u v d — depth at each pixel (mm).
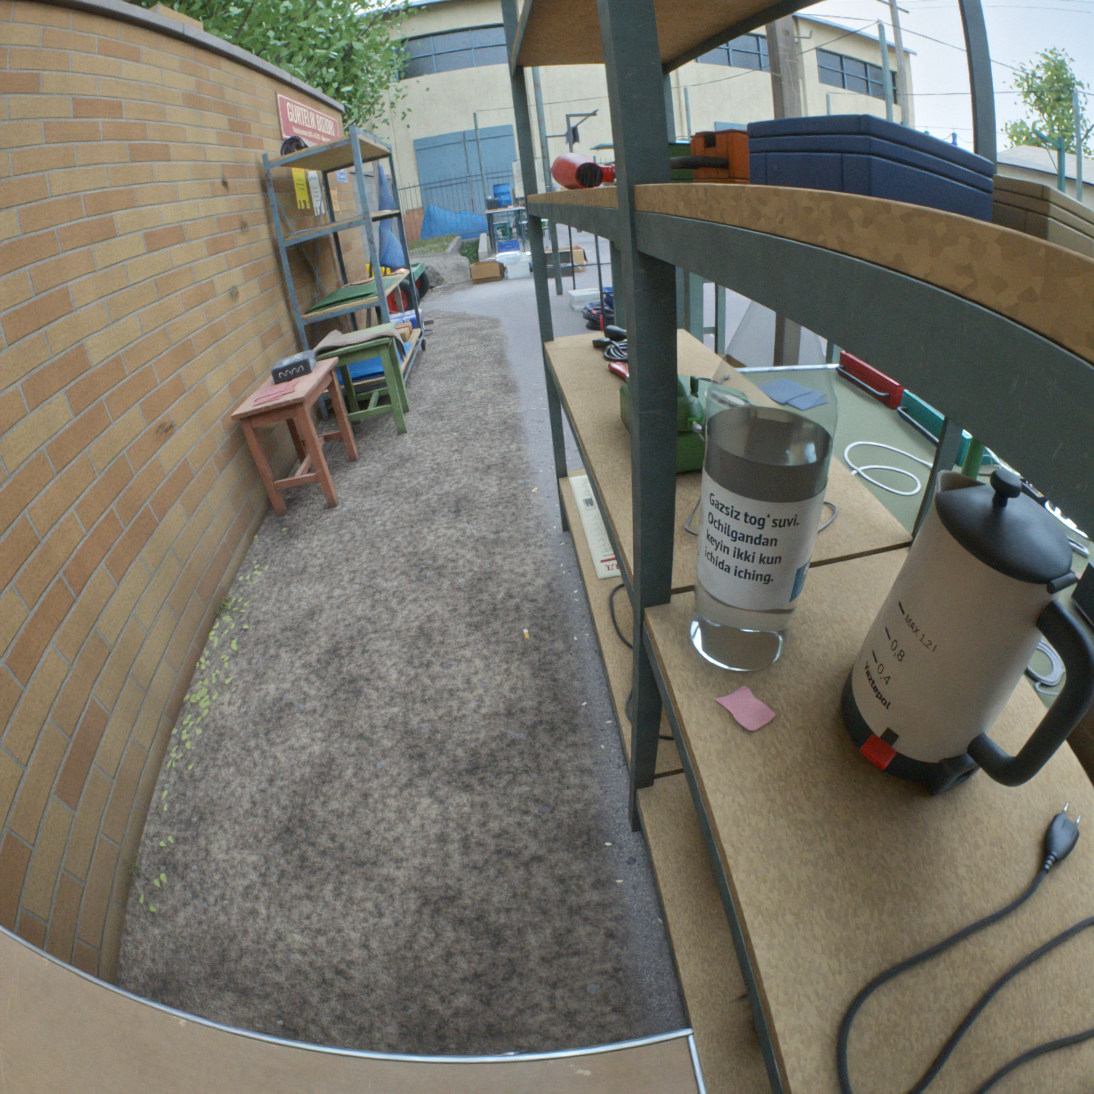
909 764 305
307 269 2385
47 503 723
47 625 690
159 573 1130
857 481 633
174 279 1195
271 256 1923
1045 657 502
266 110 1652
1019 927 189
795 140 180
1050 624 200
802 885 274
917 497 825
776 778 343
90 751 737
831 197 109
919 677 278
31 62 294
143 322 1062
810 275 132
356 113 4135
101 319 876
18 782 505
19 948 79
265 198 1800
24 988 66
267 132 1710
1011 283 62
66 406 780
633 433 410
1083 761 364
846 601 471
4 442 588
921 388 98
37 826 514
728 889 298
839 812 310
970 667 246
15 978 67
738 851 304
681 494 643
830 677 405
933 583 261
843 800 316
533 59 760
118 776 803
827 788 327
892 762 315
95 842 656
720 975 489
